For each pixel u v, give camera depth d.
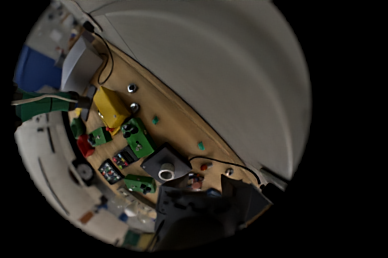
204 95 0.085
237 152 0.127
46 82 1.332
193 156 0.208
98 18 0.081
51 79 1.557
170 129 0.232
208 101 0.088
